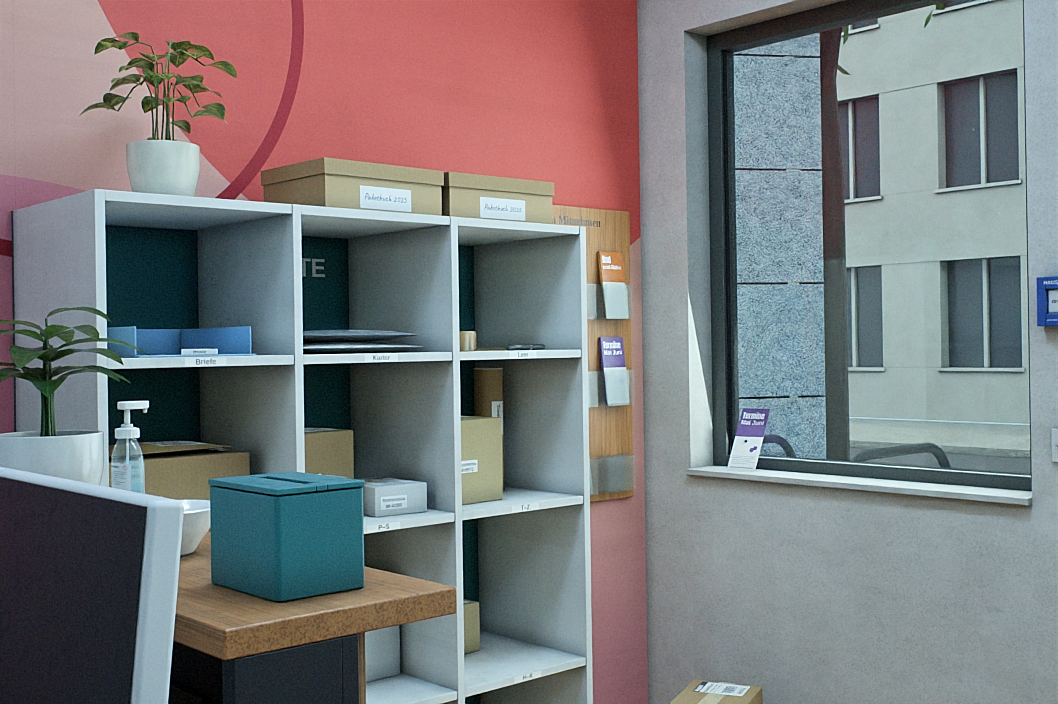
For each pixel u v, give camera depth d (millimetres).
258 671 1151
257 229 2660
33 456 1750
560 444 3184
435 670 2896
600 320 3782
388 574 1391
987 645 3065
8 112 2594
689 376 3791
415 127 3328
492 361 3388
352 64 3191
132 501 1108
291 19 3068
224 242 2773
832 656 3408
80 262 2315
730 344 3834
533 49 3629
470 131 3460
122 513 1114
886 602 3279
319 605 1228
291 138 3063
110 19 2749
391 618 1256
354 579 1303
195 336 2714
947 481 3261
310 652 1190
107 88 2742
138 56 2793
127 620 1085
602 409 3783
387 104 3265
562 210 3677
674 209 3830
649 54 3902
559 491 3189
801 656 3486
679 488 3825
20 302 2557
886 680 3281
